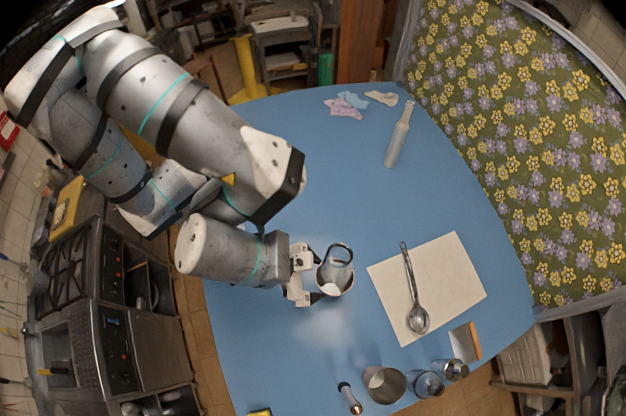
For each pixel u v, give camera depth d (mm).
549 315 649
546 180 568
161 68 163
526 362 956
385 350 711
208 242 314
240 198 321
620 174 234
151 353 920
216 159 255
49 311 573
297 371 688
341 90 1146
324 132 1013
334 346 716
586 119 290
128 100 159
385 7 2116
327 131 1015
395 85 1197
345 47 1750
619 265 303
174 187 427
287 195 309
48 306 623
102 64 111
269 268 408
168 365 1023
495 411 1238
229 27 2699
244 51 1650
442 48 737
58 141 148
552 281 642
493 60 531
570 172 446
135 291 1123
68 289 624
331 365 696
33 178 621
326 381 679
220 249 330
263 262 401
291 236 835
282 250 421
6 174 351
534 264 733
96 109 181
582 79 218
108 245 816
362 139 1002
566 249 549
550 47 257
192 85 197
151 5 1466
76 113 148
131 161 299
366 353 709
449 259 816
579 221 463
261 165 280
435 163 971
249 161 278
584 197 416
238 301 757
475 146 880
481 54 565
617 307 419
